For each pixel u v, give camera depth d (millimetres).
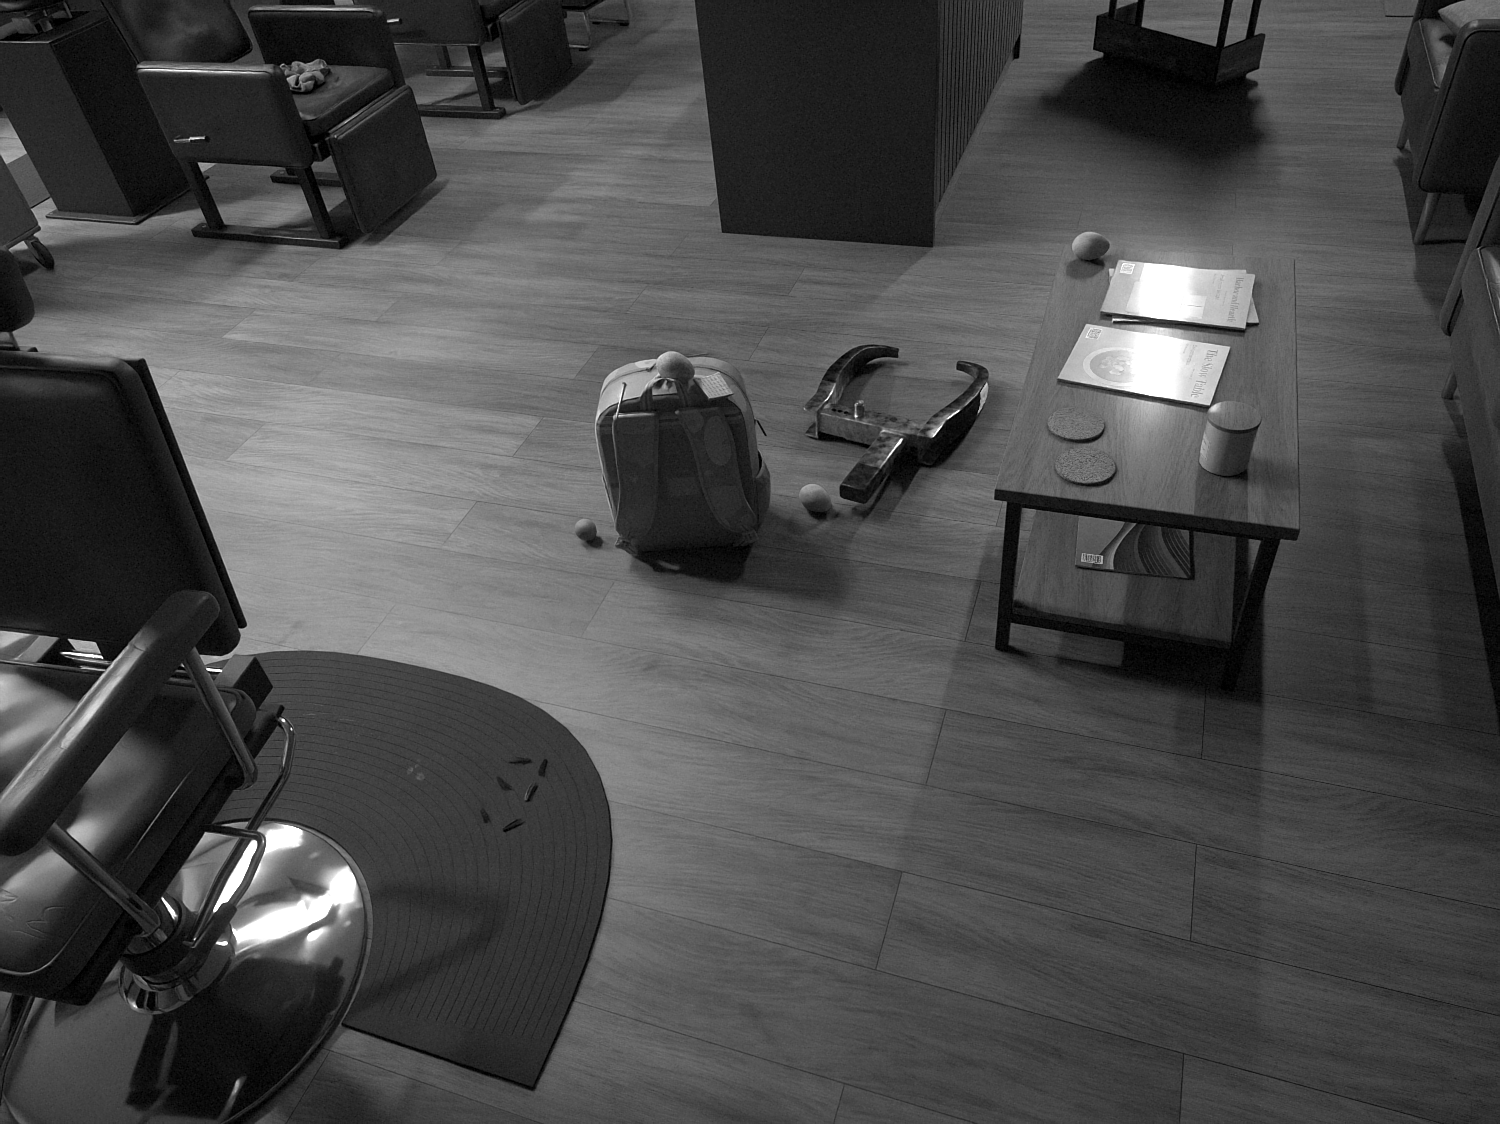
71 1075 1685
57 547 1459
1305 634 2132
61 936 1276
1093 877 1796
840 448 2707
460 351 3221
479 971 1768
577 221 3794
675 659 2238
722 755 2048
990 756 1990
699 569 2431
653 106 4531
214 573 1457
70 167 4088
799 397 2885
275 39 3922
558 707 2172
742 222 3577
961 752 2003
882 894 1808
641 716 2136
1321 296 3009
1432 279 3020
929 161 3241
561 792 2013
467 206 3971
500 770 2063
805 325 3149
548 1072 1644
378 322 3396
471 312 3388
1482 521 2314
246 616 2455
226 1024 1713
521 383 3062
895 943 1743
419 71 5143
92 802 1410
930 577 2344
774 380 2955
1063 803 1904
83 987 1305
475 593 2441
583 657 2266
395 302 3482
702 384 2208
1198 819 1856
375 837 1978
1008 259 3320
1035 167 3772
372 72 3781
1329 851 1791
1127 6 4397
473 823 1980
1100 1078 1565
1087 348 2165
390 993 1754
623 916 1823
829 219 3469
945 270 3307
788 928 1779
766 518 2537
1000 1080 1575
